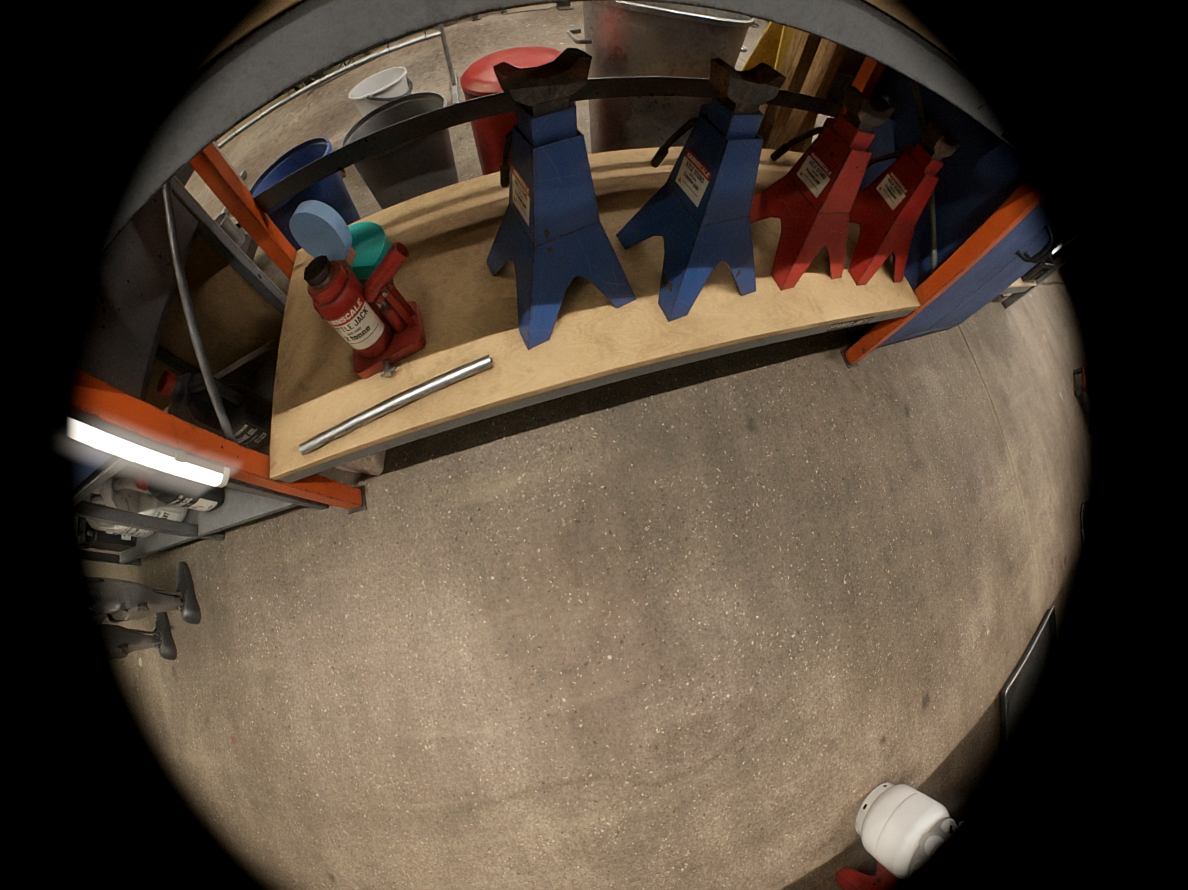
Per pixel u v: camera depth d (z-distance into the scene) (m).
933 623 0.620
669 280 0.473
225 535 0.683
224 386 0.492
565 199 0.348
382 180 0.650
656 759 0.577
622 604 0.670
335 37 0.079
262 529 0.694
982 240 0.341
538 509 0.722
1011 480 0.724
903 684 0.583
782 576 0.679
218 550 0.670
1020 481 0.722
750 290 0.513
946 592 0.641
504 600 0.671
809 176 0.406
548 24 1.579
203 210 0.359
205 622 0.609
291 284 0.538
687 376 0.806
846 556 0.685
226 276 0.503
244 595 0.643
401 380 0.473
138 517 0.406
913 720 0.549
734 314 0.505
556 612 0.665
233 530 0.689
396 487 0.731
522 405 0.505
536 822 0.533
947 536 0.685
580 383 0.495
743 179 0.350
